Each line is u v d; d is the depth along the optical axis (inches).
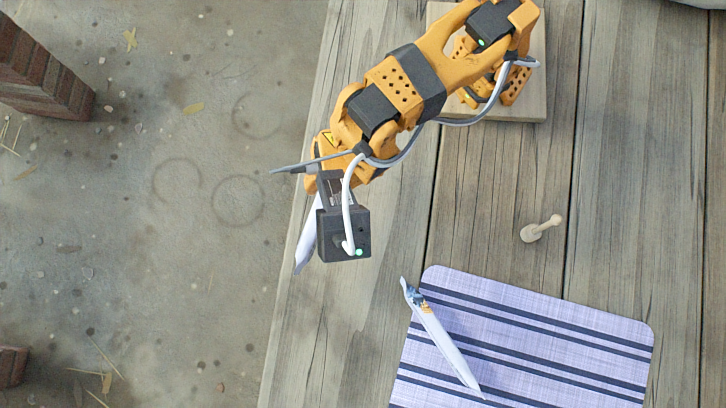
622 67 29.49
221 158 68.99
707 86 29.53
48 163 68.64
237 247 66.82
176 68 71.30
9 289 65.54
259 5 73.17
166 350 64.36
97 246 66.66
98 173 68.45
